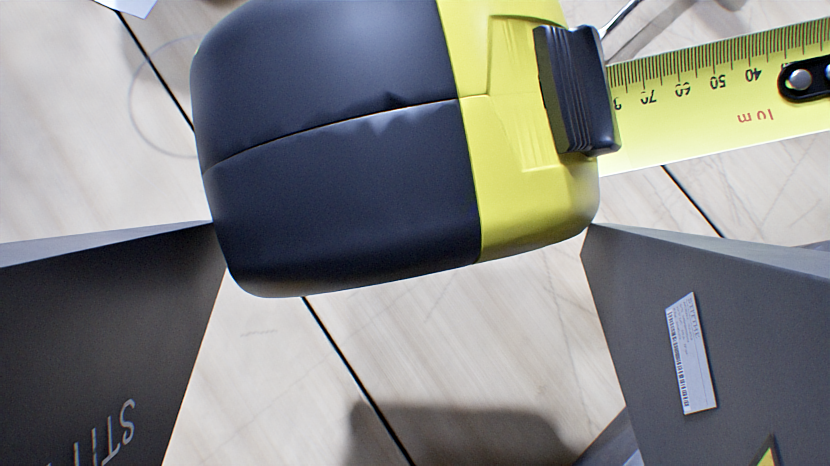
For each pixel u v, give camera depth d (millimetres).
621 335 111
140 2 257
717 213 242
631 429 195
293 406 215
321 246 91
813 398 58
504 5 94
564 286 231
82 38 252
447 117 88
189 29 255
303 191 90
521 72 95
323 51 88
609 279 118
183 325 108
